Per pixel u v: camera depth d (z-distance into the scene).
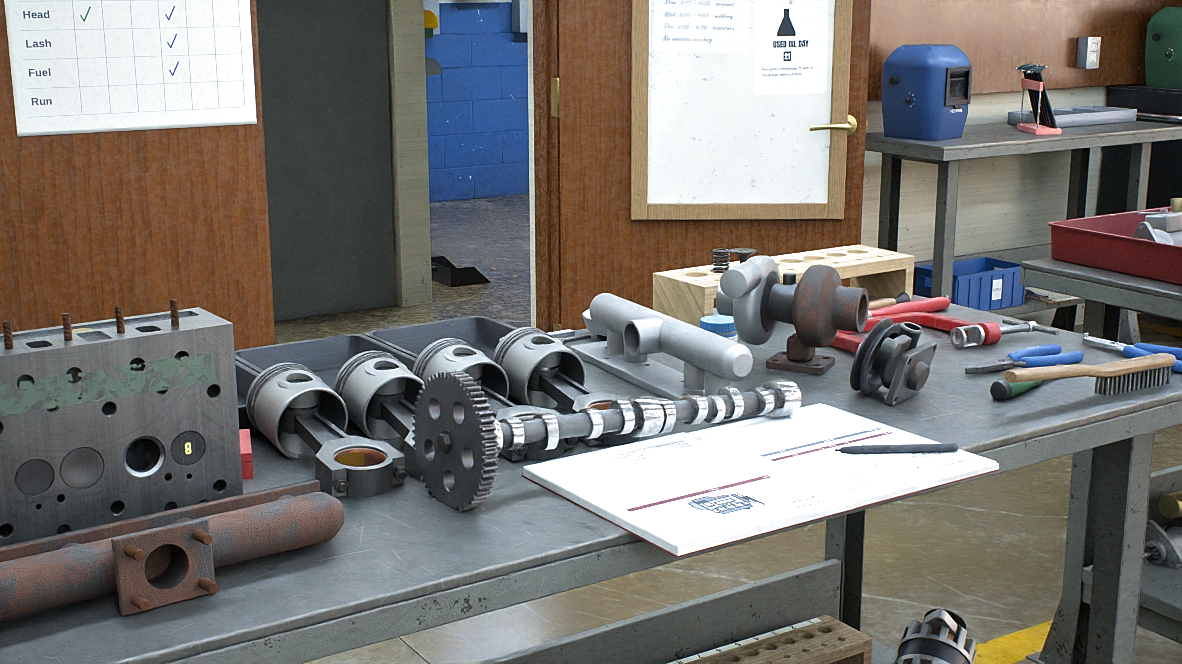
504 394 1.817
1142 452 2.041
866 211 5.208
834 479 1.580
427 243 6.283
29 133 3.669
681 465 1.616
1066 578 2.949
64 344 1.388
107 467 1.424
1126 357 2.109
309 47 5.864
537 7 4.479
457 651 3.087
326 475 1.548
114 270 3.850
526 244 7.723
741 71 4.374
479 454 1.468
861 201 4.482
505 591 1.383
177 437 1.461
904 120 4.865
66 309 3.806
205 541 1.276
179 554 1.311
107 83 3.745
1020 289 5.175
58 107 3.693
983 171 5.476
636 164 4.420
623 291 4.536
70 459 1.403
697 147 4.426
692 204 4.453
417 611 1.333
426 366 1.804
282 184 5.919
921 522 3.807
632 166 4.422
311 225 6.020
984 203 5.514
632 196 4.443
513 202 9.141
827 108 4.405
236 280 4.031
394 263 6.254
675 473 1.590
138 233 3.864
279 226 5.949
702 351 1.851
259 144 3.988
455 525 1.472
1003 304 5.144
